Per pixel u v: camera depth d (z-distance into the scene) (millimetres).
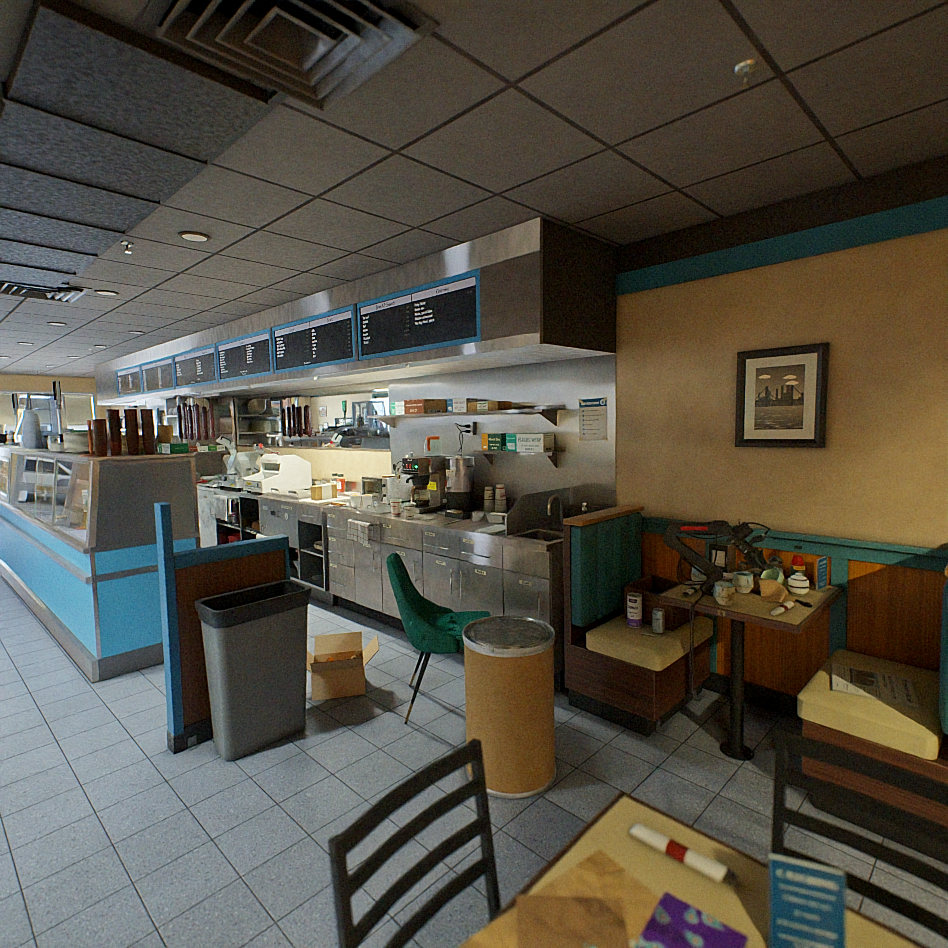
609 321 3551
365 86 1842
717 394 3204
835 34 1674
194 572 2861
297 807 2410
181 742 2845
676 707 3101
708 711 3120
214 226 3080
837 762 1321
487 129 2116
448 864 2085
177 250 3488
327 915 1892
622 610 3551
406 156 2311
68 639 4093
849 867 2066
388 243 3394
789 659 3044
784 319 2943
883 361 2673
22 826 2374
